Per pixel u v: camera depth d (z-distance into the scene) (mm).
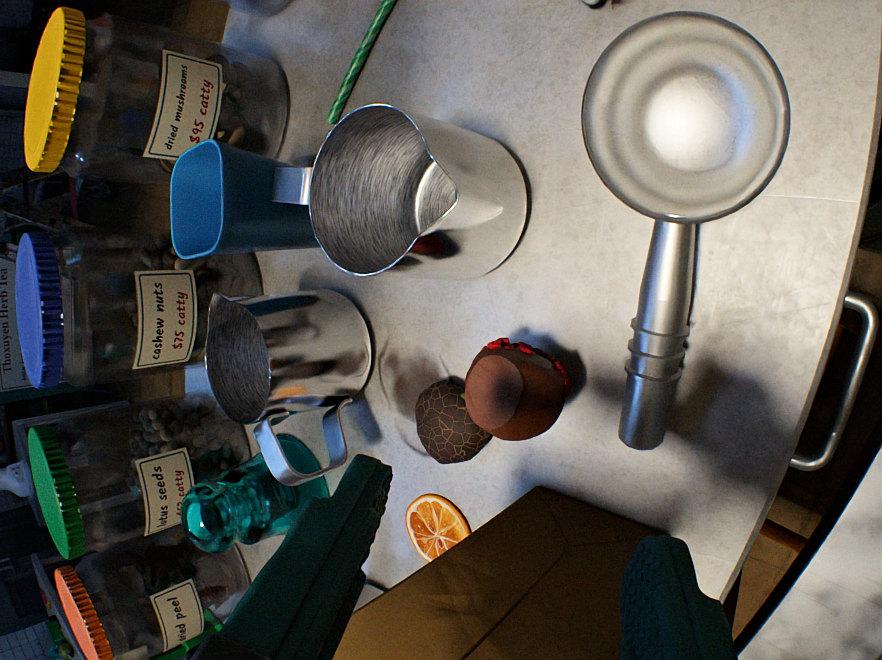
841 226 174
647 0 207
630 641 115
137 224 2412
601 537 218
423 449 308
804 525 858
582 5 225
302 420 373
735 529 207
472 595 169
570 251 244
